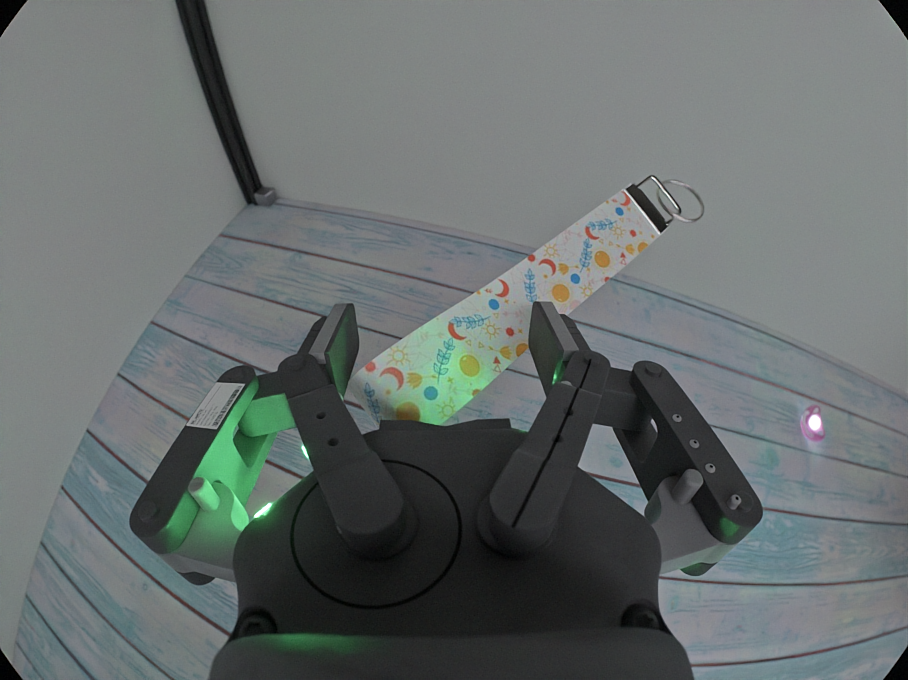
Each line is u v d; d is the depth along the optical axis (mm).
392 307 461
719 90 250
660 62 256
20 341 228
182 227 454
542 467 61
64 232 261
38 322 250
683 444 73
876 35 103
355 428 73
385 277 488
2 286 192
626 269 498
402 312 458
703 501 63
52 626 187
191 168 429
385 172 487
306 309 457
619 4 223
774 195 308
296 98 407
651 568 51
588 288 162
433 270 497
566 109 338
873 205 234
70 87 191
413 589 50
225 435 78
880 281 295
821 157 240
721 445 71
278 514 60
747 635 241
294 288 475
